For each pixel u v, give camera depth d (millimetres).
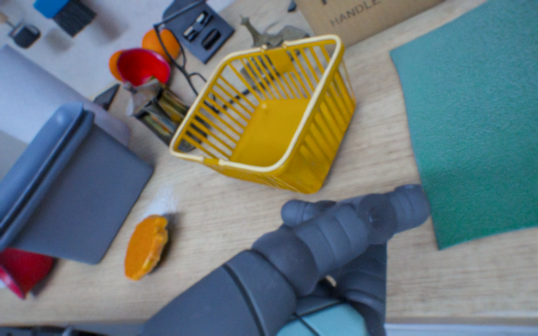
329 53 409
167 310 84
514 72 263
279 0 578
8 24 747
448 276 221
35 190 401
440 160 260
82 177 446
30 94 527
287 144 373
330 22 375
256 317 81
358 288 104
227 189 400
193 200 429
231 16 667
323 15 369
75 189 442
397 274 240
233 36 613
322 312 90
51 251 432
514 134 240
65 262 548
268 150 387
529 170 223
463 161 250
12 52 525
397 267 242
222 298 82
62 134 509
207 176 437
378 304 99
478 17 309
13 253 511
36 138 496
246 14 629
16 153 1334
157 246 374
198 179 446
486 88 270
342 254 102
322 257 98
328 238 101
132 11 752
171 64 728
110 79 938
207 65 615
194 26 610
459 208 235
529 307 191
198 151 481
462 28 313
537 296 192
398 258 245
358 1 353
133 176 500
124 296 412
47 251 429
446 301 215
